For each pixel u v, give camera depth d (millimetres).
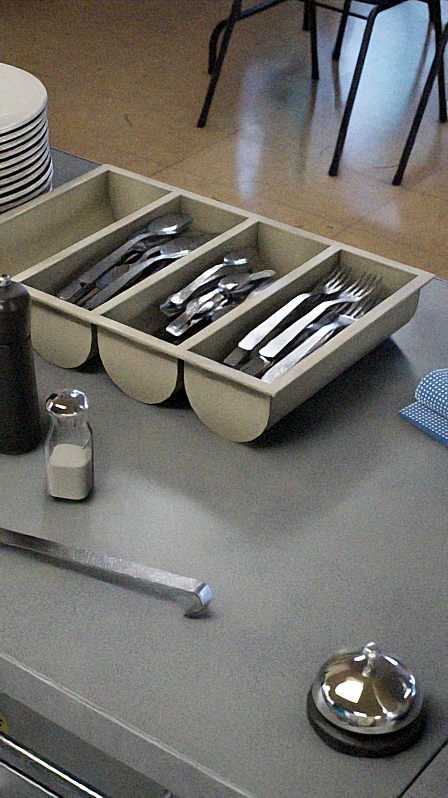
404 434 1499
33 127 1730
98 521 1369
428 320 1692
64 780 1217
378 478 1435
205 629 1250
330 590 1295
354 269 1656
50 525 1363
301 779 1114
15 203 1741
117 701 1177
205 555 1332
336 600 1285
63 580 1299
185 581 1257
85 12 5354
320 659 1223
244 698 1183
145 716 1164
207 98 4474
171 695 1184
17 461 1445
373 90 4786
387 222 3993
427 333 1667
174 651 1227
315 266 1621
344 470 1445
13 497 1397
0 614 1260
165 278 1594
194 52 5039
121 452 1462
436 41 4414
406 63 4996
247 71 4902
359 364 1609
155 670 1208
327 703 1134
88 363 1598
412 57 5045
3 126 1694
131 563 1282
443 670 1215
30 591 1285
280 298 1583
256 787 1106
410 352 1632
